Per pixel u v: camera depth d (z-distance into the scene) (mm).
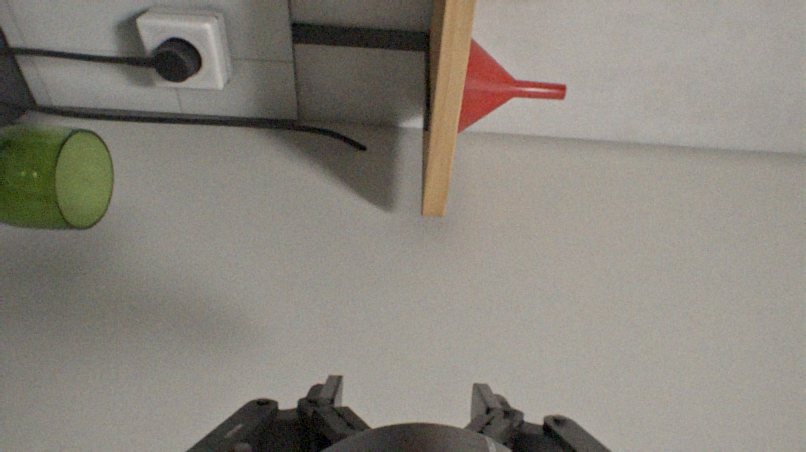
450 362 376
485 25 536
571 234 489
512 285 436
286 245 456
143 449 315
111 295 403
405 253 457
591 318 414
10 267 418
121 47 548
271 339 382
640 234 494
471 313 411
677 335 405
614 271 455
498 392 359
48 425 323
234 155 554
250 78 568
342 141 567
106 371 354
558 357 384
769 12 517
